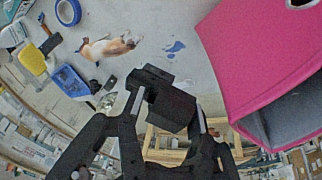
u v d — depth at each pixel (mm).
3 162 577
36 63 241
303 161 2008
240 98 75
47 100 1291
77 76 455
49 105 1315
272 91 50
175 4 228
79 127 1818
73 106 1761
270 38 62
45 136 1485
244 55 85
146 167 56
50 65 441
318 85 96
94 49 230
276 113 185
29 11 241
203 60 330
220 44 127
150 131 1738
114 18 276
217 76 116
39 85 666
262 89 59
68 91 618
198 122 93
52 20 282
